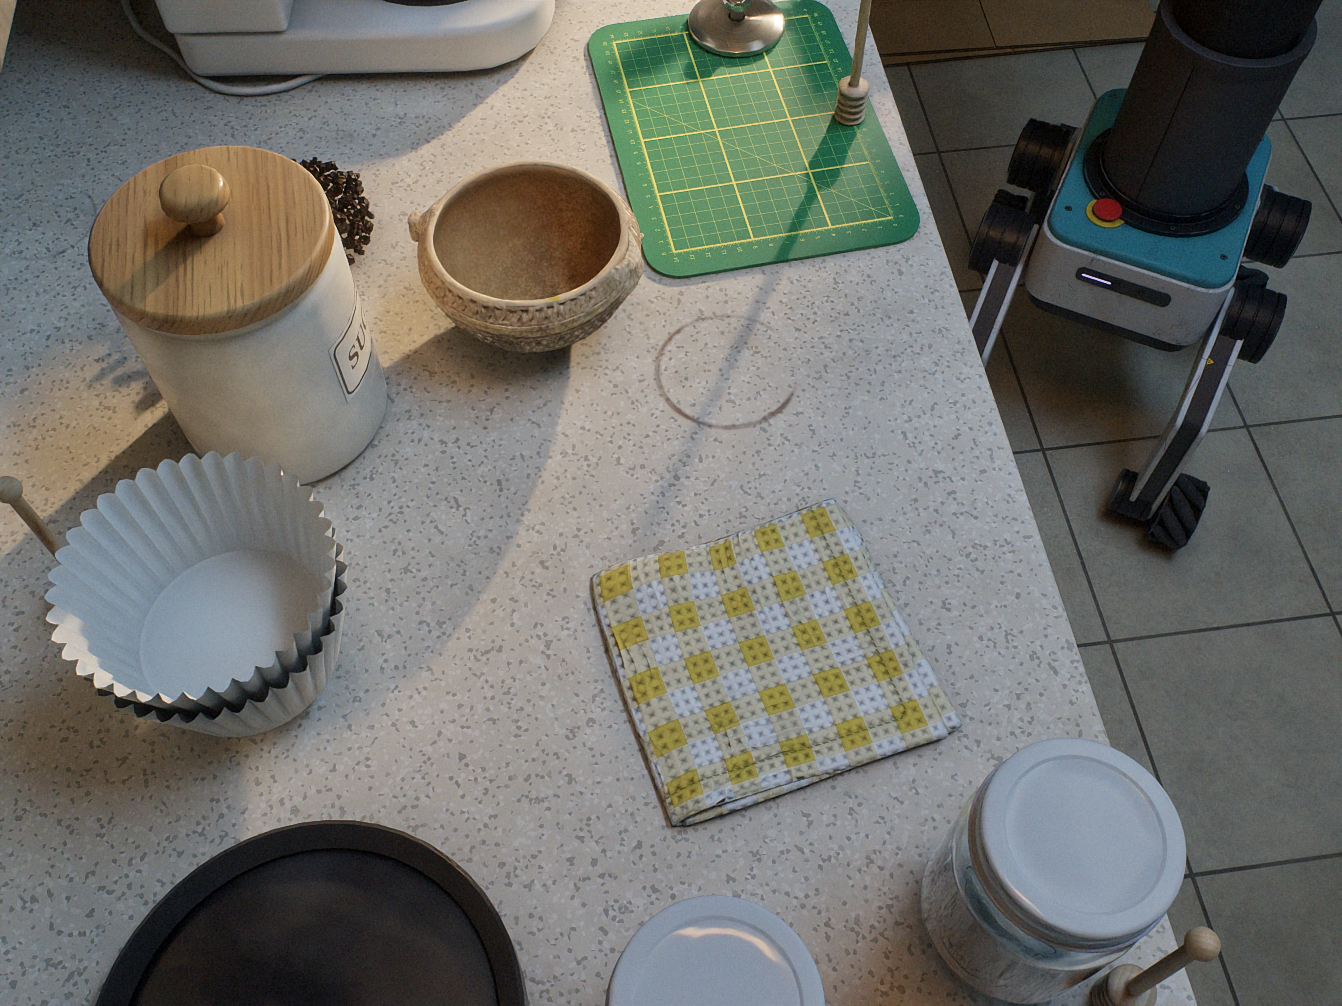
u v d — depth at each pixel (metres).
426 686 0.616
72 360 0.722
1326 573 1.690
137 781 0.591
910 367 0.721
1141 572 1.690
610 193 0.696
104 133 0.821
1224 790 1.531
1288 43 1.278
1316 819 1.512
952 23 2.265
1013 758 0.461
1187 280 1.443
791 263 0.763
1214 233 1.471
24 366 0.720
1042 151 1.636
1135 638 1.638
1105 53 2.246
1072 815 0.451
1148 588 1.677
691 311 0.743
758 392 0.711
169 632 0.583
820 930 0.555
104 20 0.881
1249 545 1.712
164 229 0.577
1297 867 1.481
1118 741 1.563
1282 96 1.345
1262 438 1.806
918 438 0.695
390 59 0.831
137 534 0.571
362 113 0.832
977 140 2.128
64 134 0.820
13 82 0.847
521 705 0.611
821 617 0.629
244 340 0.572
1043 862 0.442
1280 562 1.698
